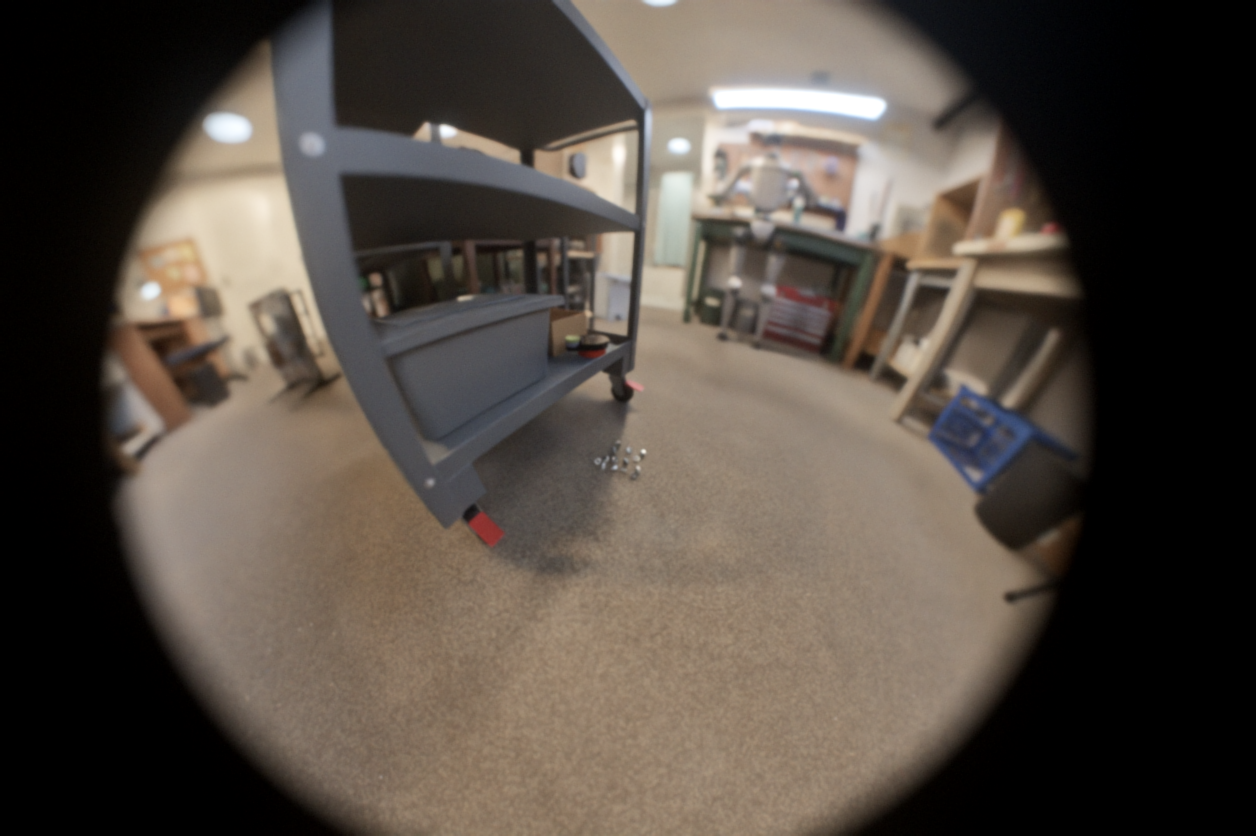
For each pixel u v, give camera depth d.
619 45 0.657
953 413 0.437
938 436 0.502
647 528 0.373
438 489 0.233
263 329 0.578
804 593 0.243
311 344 1.728
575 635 0.232
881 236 0.944
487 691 0.161
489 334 0.310
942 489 0.327
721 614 0.244
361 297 0.120
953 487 0.320
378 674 0.140
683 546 0.341
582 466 0.494
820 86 0.536
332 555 0.249
